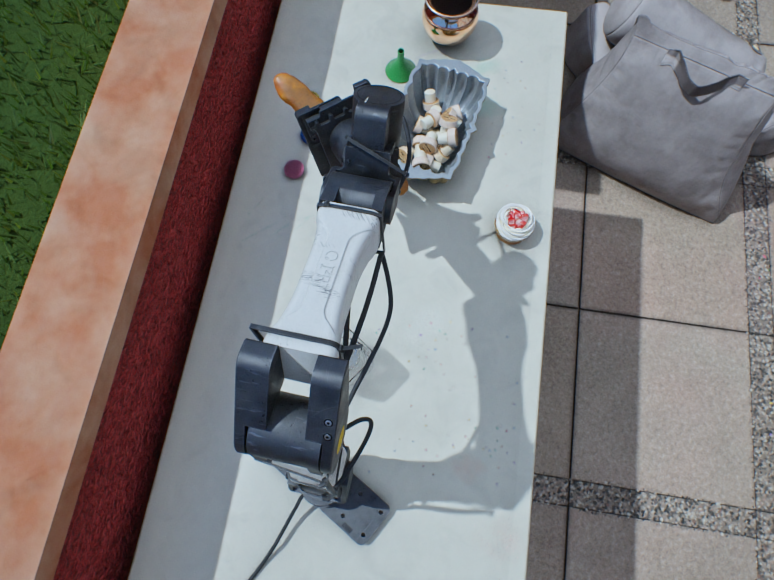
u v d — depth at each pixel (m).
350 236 0.550
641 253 1.766
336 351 0.475
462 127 1.041
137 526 0.890
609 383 1.646
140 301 0.799
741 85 1.421
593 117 1.673
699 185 1.656
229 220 1.007
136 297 0.762
